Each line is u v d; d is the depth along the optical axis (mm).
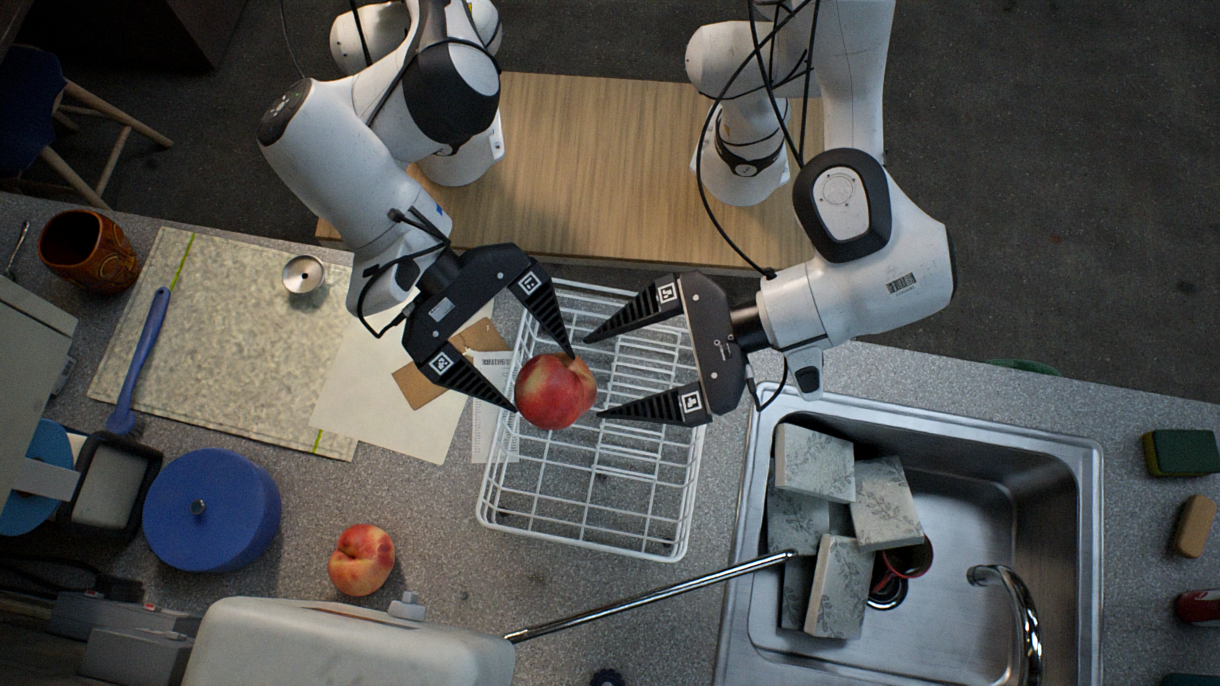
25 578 1162
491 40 1224
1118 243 2360
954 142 2467
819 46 844
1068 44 2593
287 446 1225
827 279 772
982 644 1303
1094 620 1152
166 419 1242
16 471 704
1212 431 1216
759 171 1436
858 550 1265
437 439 1235
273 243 1341
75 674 728
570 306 1308
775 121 1324
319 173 691
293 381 1259
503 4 2624
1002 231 2370
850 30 814
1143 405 1261
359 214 719
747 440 1235
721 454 1231
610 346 1287
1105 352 2249
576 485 1215
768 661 1134
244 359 1270
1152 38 2606
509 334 1292
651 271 2319
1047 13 2633
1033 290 2309
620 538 1190
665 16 2613
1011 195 2409
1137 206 2401
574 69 2543
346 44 1195
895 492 1283
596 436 1239
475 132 747
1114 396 1266
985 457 1290
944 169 2436
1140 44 2597
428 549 1182
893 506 1267
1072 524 1212
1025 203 2401
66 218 1241
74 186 2133
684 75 2538
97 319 1295
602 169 1553
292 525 1192
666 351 1181
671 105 1602
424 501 1205
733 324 815
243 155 2434
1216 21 2632
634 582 1169
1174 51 2590
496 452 1229
